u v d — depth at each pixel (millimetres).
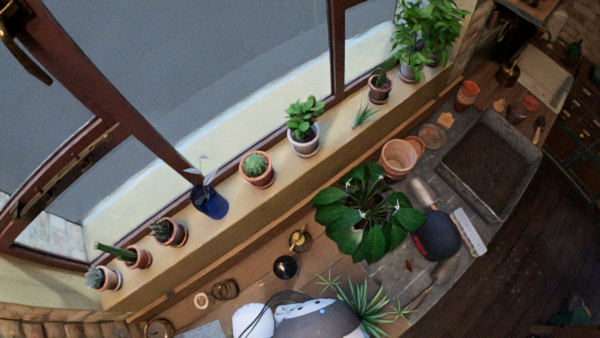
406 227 659
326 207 780
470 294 1341
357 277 805
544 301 1145
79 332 498
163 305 764
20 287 338
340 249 732
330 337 211
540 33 1150
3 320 285
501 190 834
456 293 1369
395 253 822
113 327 648
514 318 1165
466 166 914
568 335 705
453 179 848
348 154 800
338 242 722
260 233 809
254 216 703
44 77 223
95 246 452
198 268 742
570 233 1308
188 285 755
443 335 1252
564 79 1097
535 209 1495
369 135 796
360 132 734
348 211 709
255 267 876
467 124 1025
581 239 1249
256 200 675
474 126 1002
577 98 1129
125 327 697
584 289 1053
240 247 795
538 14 563
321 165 728
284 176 698
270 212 753
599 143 1071
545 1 612
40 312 379
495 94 1058
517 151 904
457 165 924
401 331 685
